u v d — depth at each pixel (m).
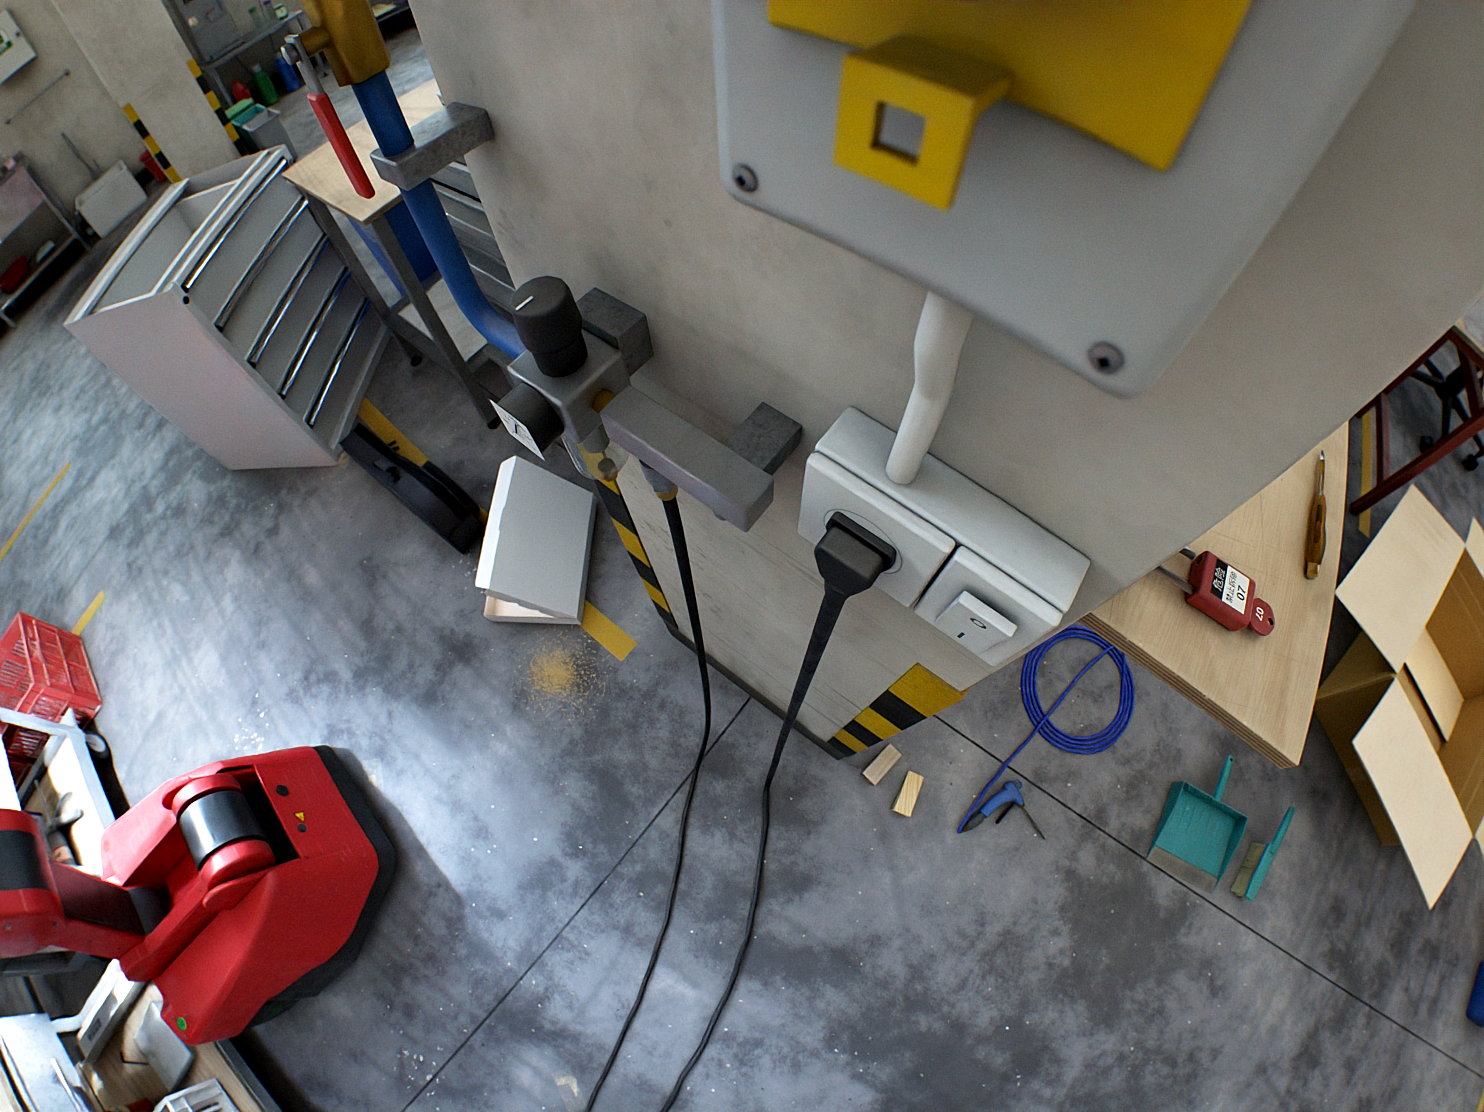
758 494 0.322
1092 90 0.061
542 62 0.230
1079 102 0.064
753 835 1.214
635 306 0.362
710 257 0.280
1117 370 0.096
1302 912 1.033
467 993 1.033
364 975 1.027
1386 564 1.150
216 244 1.033
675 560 0.810
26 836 0.459
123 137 2.560
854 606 0.512
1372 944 0.951
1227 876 1.106
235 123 2.434
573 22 0.200
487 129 0.293
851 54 0.066
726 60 0.096
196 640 1.378
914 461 0.260
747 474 0.327
